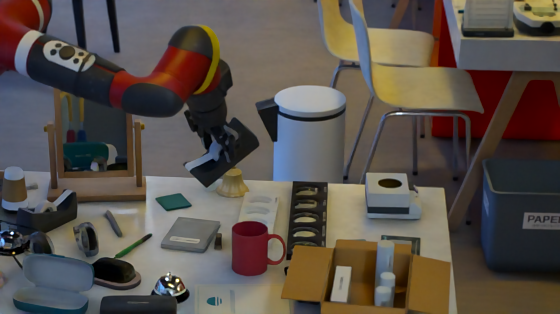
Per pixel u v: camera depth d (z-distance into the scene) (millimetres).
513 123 5372
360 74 6137
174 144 5447
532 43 4230
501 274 4399
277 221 3103
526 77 4377
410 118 5641
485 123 5388
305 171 4701
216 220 3115
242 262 2855
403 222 3084
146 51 6496
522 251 4370
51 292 2784
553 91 5287
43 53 2485
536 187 4526
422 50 5066
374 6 7065
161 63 2444
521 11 4306
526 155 5266
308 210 3110
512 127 5381
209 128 2648
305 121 4609
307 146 4653
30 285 2854
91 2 7247
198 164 2718
